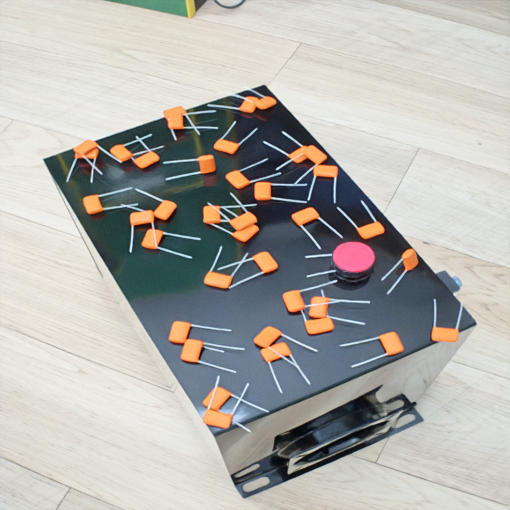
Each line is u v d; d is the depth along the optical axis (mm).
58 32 1373
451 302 673
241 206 736
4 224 1136
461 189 1147
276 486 912
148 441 948
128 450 942
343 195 740
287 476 915
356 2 1396
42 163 1198
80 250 1106
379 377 680
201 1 1387
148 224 728
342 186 746
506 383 975
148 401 978
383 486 906
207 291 687
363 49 1321
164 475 923
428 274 690
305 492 906
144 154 775
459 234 1103
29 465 932
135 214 724
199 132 789
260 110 803
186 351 647
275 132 786
